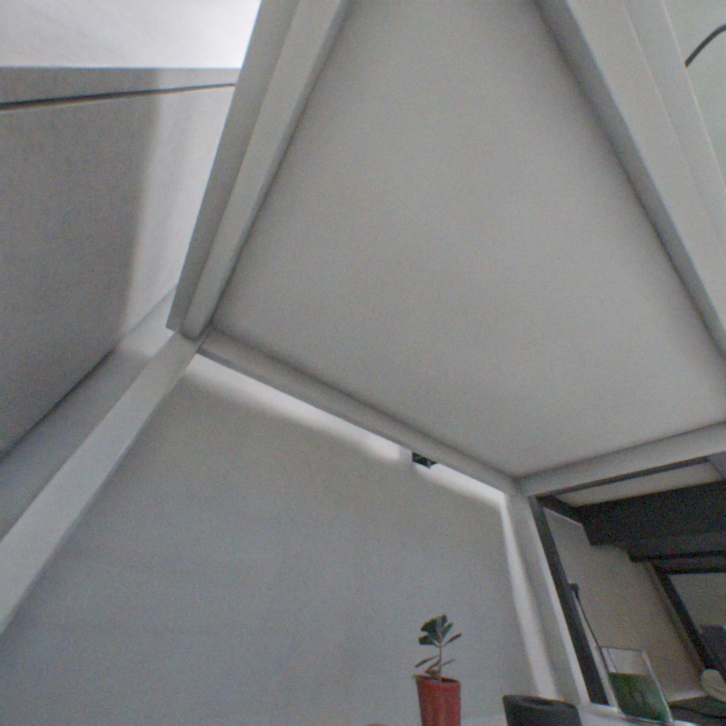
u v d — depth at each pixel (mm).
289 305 453
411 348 506
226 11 451
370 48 244
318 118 281
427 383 576
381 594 545
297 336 502
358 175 315
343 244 374
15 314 230
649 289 394
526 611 772
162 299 576
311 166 311
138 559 368
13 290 216
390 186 321
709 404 569
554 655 643
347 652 461
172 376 407
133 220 315
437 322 459
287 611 439
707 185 301
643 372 514
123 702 306
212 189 335
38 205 197
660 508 957
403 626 540
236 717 351
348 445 682
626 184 305
